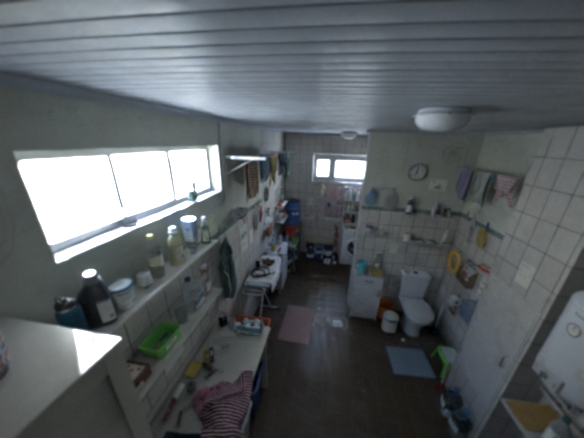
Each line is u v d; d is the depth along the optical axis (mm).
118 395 661
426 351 3029
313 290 4223
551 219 1520
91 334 660
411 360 2891
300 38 408
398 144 2886
